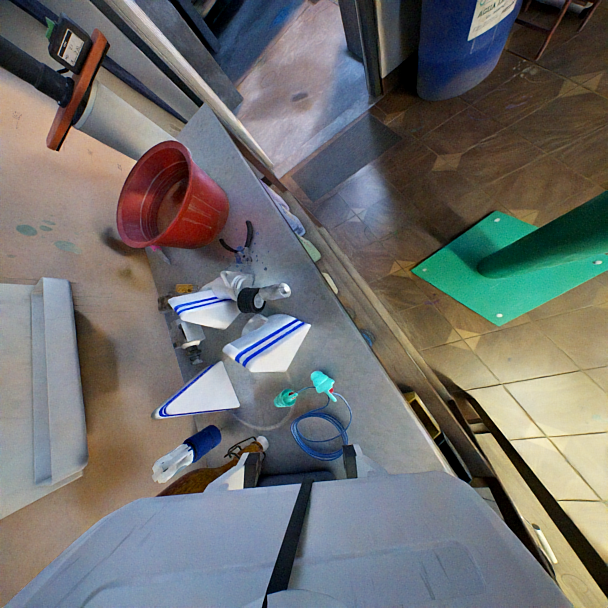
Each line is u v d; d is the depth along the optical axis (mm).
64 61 300
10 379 258
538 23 809
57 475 208
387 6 839
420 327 985
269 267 341
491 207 902
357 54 1279
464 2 694
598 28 800
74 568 70
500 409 825
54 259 384
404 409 230
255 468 132
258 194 370
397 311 1039
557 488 736
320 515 88
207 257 421
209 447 311
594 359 724
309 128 1411
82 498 253
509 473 648
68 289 310
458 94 994
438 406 516
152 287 508
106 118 354
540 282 797
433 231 998
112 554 75
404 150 1100
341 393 265
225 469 244
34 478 229
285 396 278
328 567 70
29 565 207
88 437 286
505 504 397
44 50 664
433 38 817
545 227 479
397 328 945
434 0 722
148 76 796
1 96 507
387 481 106
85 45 295
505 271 715
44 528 224
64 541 228
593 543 687
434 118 1045
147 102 866
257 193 371
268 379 320
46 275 360
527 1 884
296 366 299
